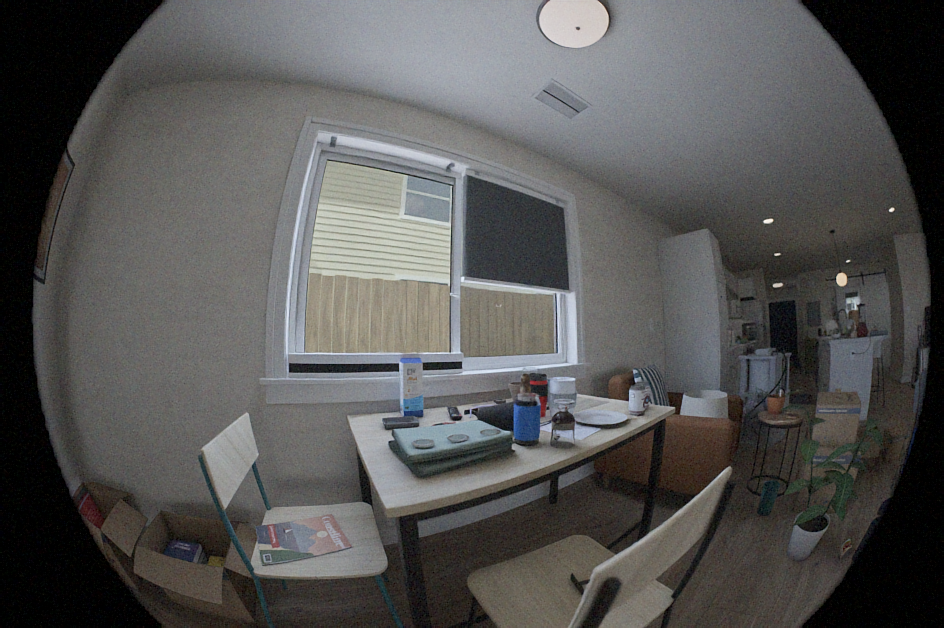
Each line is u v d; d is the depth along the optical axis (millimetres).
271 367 975
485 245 1629
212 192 859
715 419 1153
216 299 877
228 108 853
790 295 5933
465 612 714
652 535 253
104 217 496
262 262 993
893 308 1355
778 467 1241
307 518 697
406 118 1379
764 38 452
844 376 1411
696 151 1574
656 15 647
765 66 622
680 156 1681
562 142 1743
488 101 1383
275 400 968
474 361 1594
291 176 1048
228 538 644
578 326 1920
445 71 1146
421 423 1022
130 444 542
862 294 2634
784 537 598
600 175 2126
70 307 355
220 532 632
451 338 1564
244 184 942
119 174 520
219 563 537
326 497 1028
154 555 260
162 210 718
